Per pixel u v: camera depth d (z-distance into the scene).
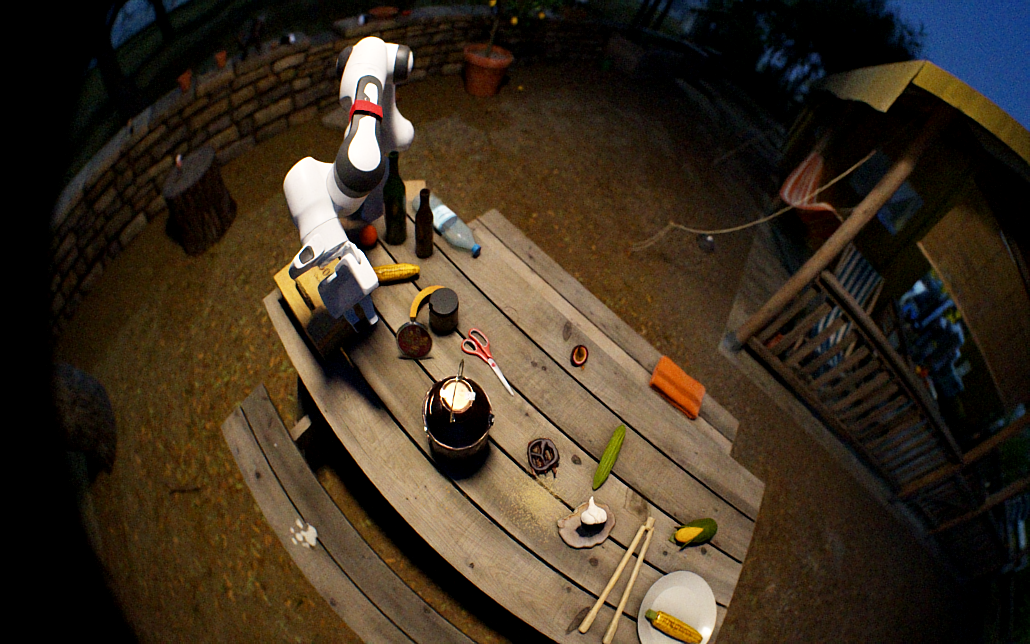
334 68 1.822
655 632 0.614
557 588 0.616
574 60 4.968
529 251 1.559
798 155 5.789
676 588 0.704
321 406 0.589
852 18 7.934
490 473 0.713
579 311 1.498
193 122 0.781
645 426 0.962
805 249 4.432
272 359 1.053
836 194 3.878
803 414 2.424
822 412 2.331
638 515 0.798
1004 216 0.944
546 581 0.617
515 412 0.826
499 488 0.702
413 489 0.609
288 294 0.594
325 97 1.936
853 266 2.545
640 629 0.599
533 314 1.017
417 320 0.836
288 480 0.616
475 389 0.654
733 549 0.829
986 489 1.900
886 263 3.864
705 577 0.750
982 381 3.408
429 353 0.804
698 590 0.712
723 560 0.798
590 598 0.627
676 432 0.993
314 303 0.626
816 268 1.818
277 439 0.655
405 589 0.641
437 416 0.578
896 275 3.844
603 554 0.704
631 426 0.948
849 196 3.780
